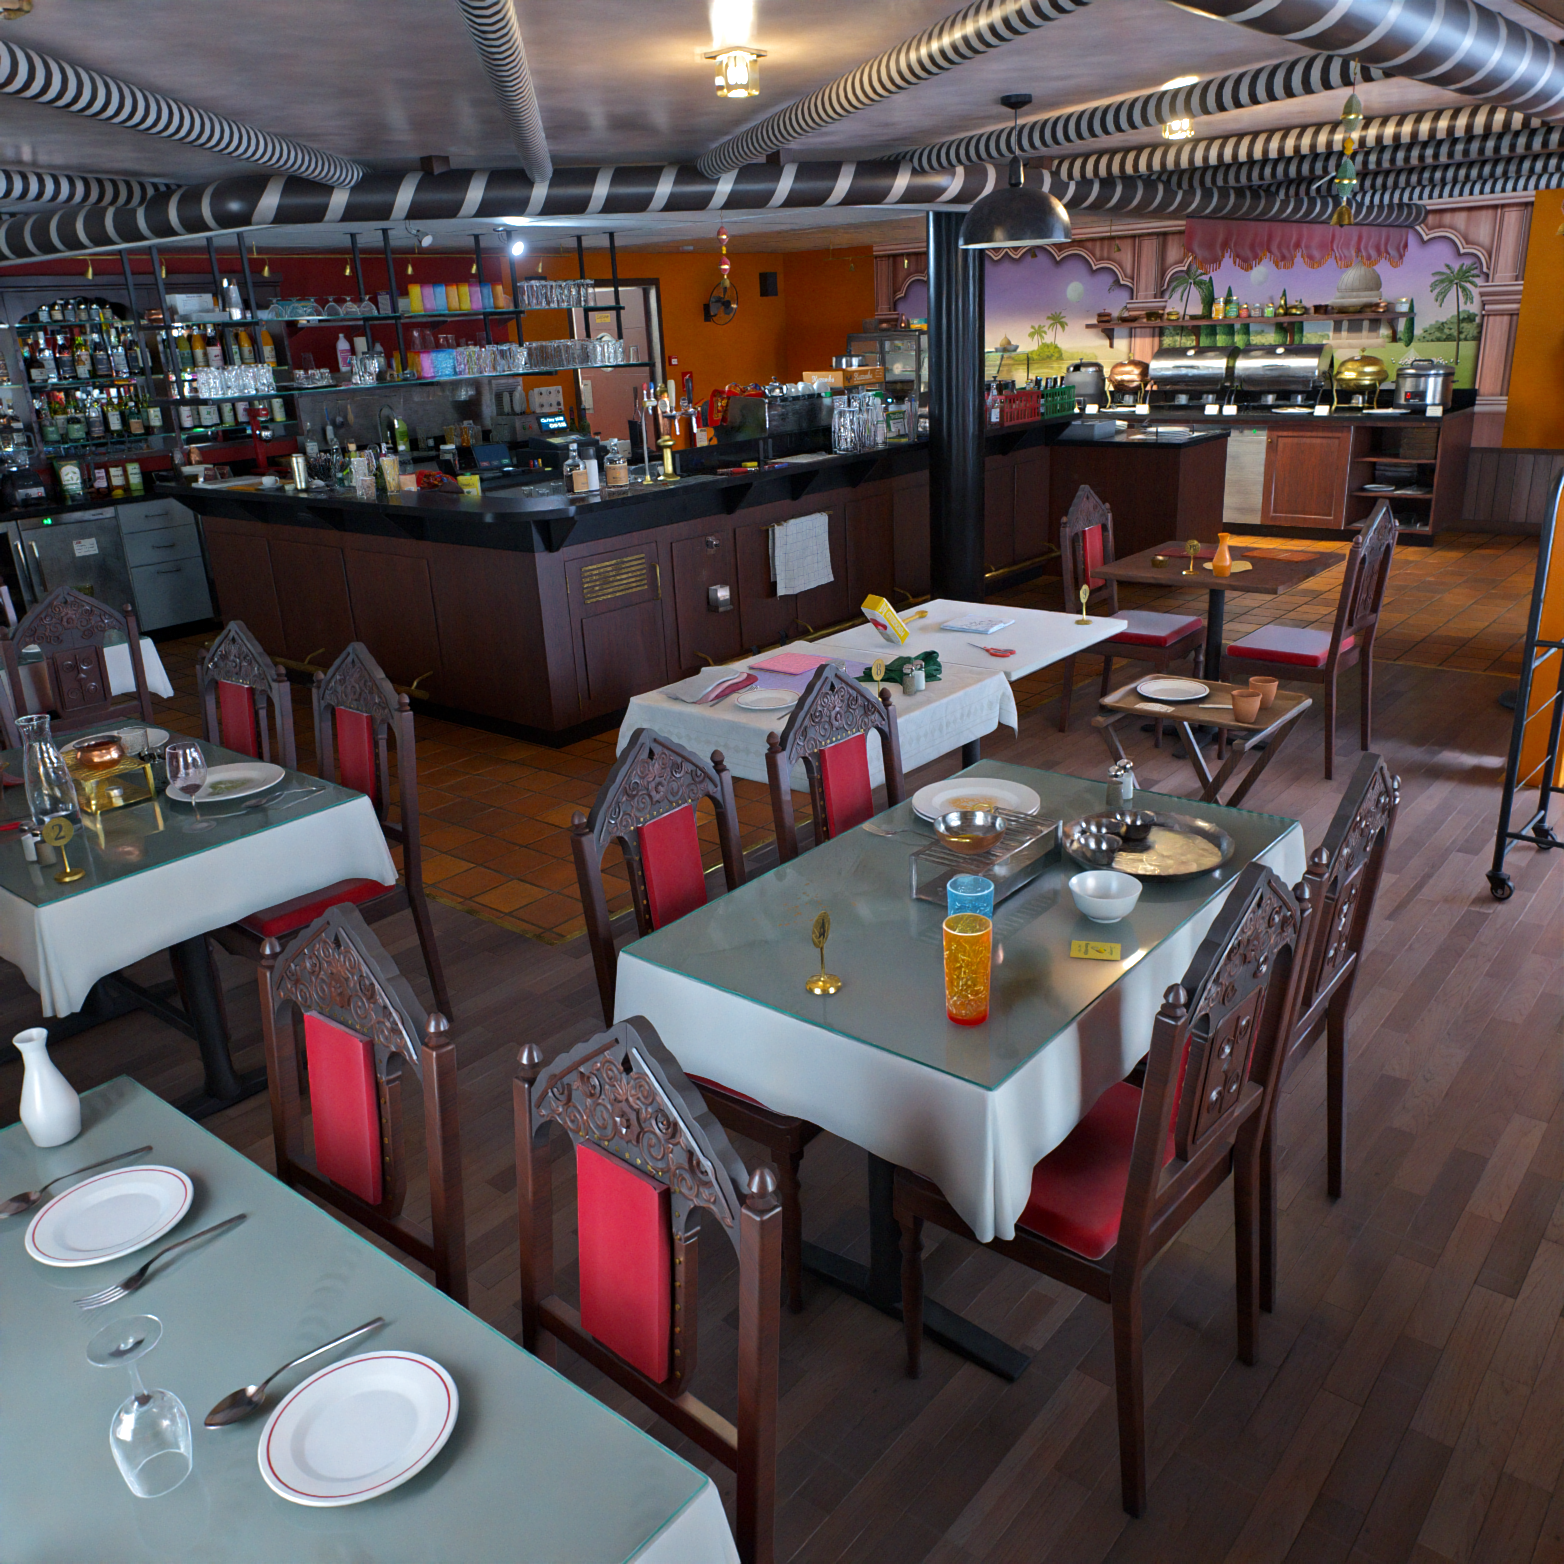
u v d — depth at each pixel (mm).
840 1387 2287
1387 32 2123
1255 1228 2211
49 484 8080
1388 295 9538
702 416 6885
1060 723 5660
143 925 2722
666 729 3667
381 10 2354
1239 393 10398
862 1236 2657
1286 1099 3035
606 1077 1518
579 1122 1573
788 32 2717
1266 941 1884
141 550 8013
